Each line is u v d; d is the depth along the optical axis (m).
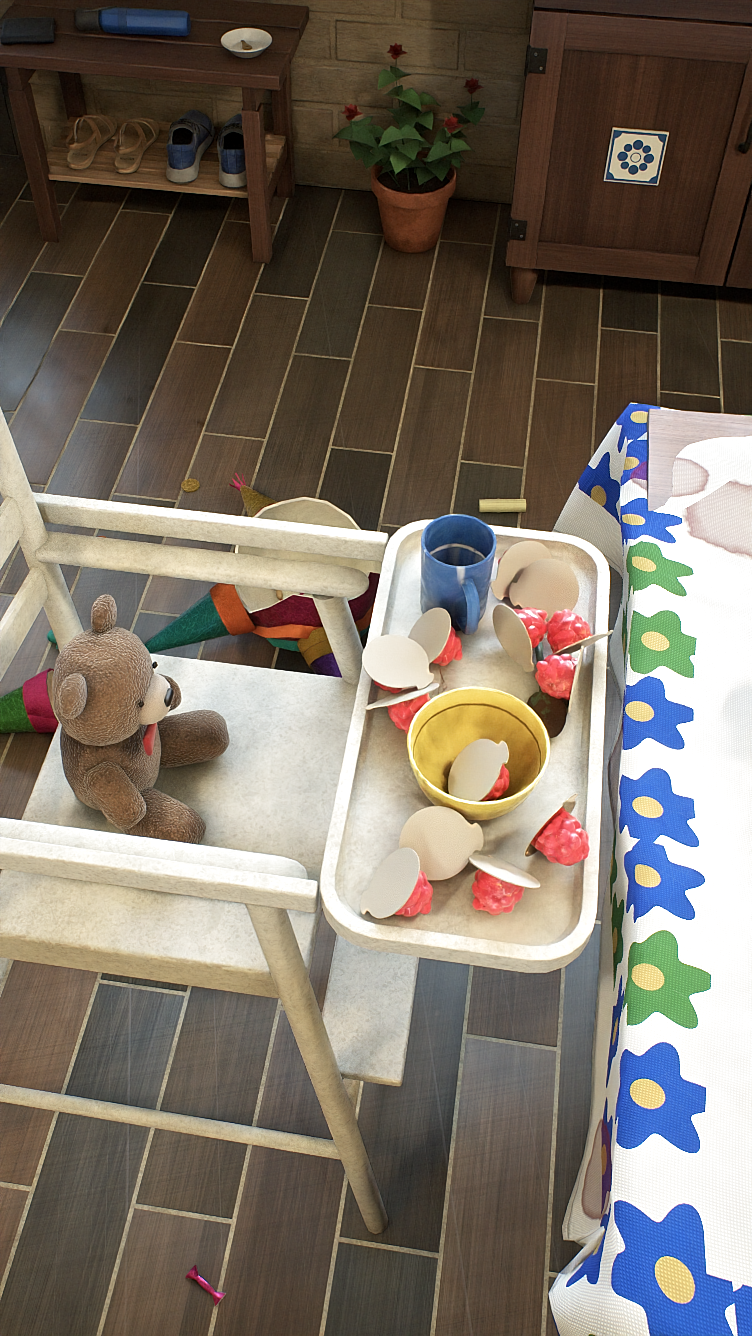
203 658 2.117
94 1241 1.528
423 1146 1.605
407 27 2.740
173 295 2.784
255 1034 1.697
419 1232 1.539
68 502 1.241
